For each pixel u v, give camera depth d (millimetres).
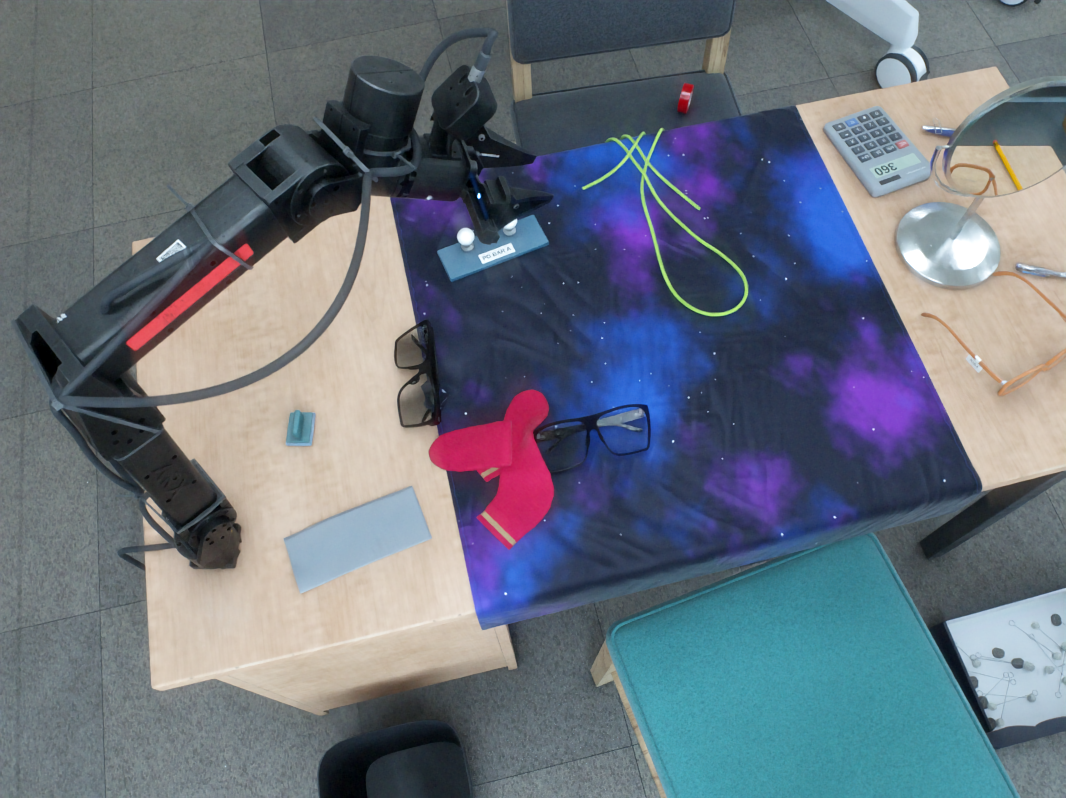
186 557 978
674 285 1180
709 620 1244
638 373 1124
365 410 1114
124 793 1612
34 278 2126
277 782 1614
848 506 1035
